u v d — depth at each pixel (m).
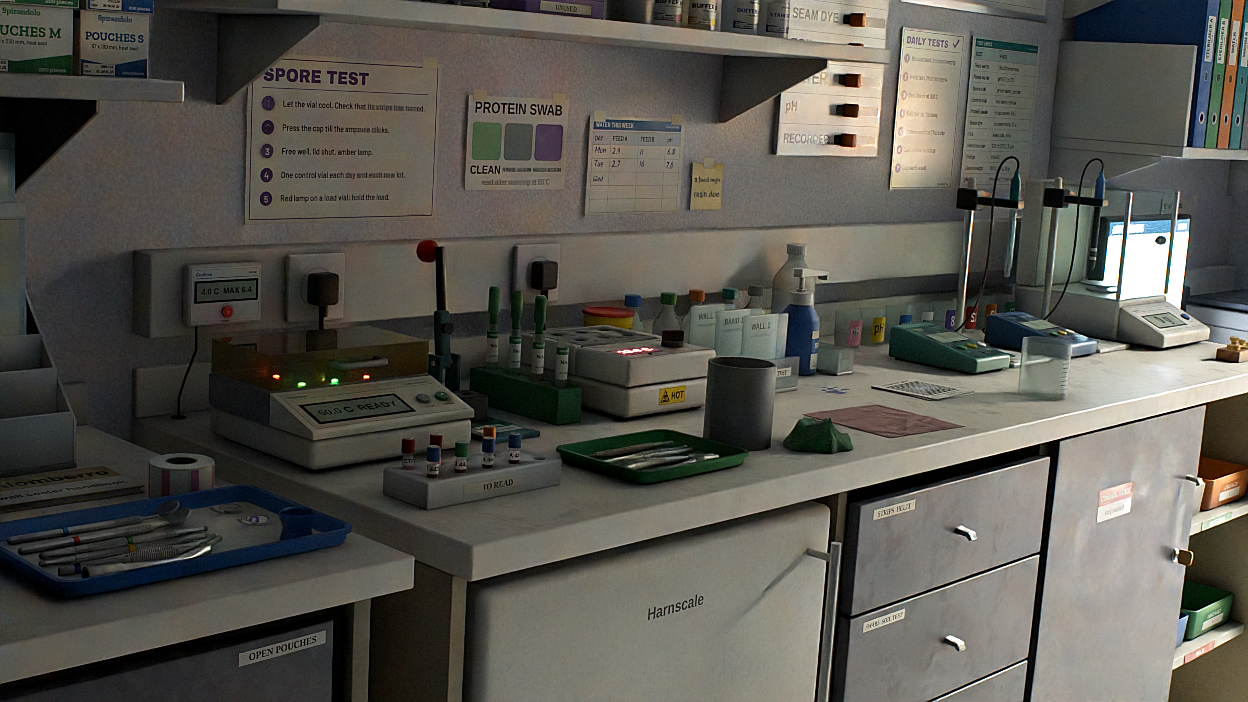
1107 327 2.939
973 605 2.125
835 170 2.776
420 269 2.078
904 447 1.945
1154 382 2.532
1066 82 3.261
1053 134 3.291
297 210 1.973
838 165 2.780
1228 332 3.625
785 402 2.183
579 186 2.328
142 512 1.443
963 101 3.039
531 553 1.486
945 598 2.068
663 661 1.678
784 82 2.428
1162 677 2.636
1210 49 3.103
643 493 1.651
